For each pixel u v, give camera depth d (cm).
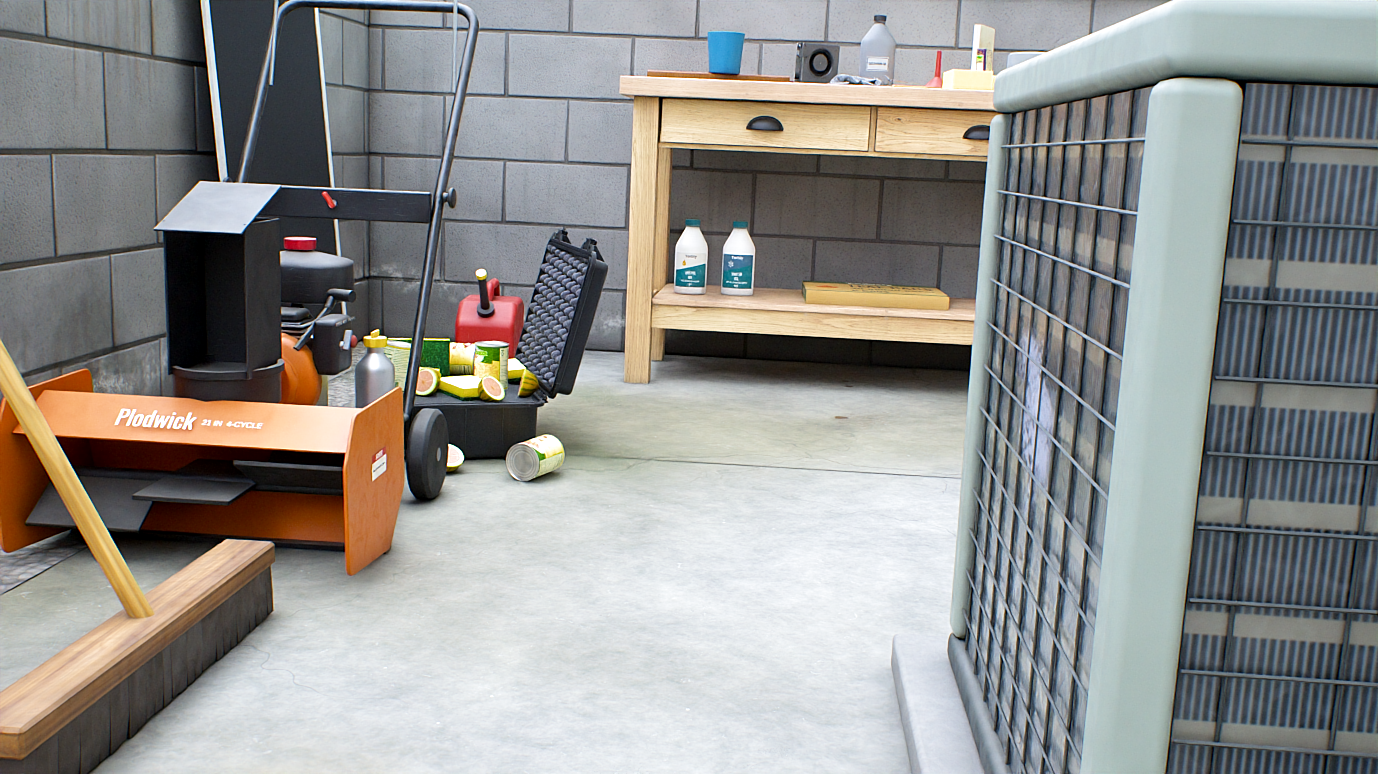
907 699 152.3
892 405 361.1
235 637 170.7
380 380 240.2
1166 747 88.4
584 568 209.4
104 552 149.7
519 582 201.3
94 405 202.1
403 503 242.2
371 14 421.7
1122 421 86.7
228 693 156.8
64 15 247.6
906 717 151.0
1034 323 126.2
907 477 279.3
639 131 365.6
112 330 272.7
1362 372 84.2
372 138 428.6
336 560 207.9
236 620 170.5
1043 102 124.6
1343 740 88.4
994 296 151.2
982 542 149.9
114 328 272.8
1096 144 104.6
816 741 150.9
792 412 345.0
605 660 172.1
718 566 213.4
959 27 408.7
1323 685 87.9
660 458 286.7
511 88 422.3
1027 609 121.8
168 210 293.4
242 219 199.9
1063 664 105.9
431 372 281.4
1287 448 85.4
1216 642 87.9
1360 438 84.9
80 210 257.0
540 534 226.6
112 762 138.5
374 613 185.4
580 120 422.3
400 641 175.5
